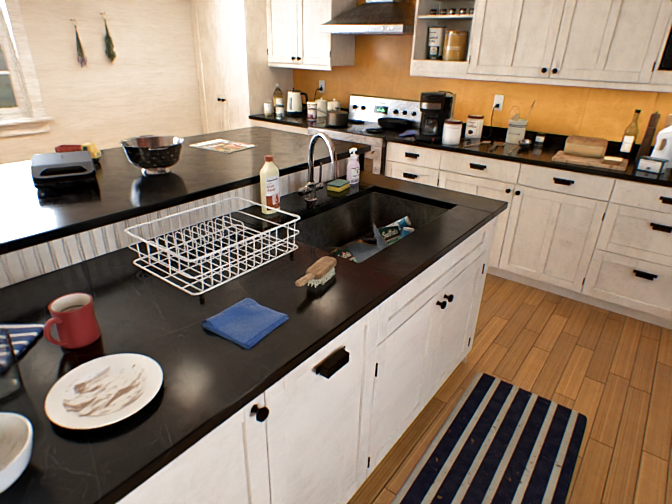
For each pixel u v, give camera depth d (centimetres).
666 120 265.6
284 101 449.1
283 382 98.2
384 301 128.3
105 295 116.2
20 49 325.3
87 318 95.1
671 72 242.8
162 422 77.9
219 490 92.5
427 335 170.5
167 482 79.4
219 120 449.9
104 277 125.0
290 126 392.0
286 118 406.1
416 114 373.2
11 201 142.6
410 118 377.2
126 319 106.4
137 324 104.6
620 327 270.5
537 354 244.3
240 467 96.2
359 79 403.2
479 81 339.6
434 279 159.5
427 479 170.9
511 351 246.2
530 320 275.1
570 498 165.8
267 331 102.7
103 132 390.5
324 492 135.6
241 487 98.7
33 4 325.3
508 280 322.4
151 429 76.4
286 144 235.5
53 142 361.4
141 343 98.1
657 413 206.2
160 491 78.7
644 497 166.9
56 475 67.9
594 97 297.6
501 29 288.1
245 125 428.7
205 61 433.6
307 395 110.5
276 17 395.7
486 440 188.7
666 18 236.8
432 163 319.9
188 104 449.0
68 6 343.0
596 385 222.6
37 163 157.4
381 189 213.2
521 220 295.1
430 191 208.5
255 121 417.0
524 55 284.9
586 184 263.2
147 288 120.0
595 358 242.4
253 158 204.7
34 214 132.5
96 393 83.2
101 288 119.4
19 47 324.5
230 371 90.4
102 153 206.3
